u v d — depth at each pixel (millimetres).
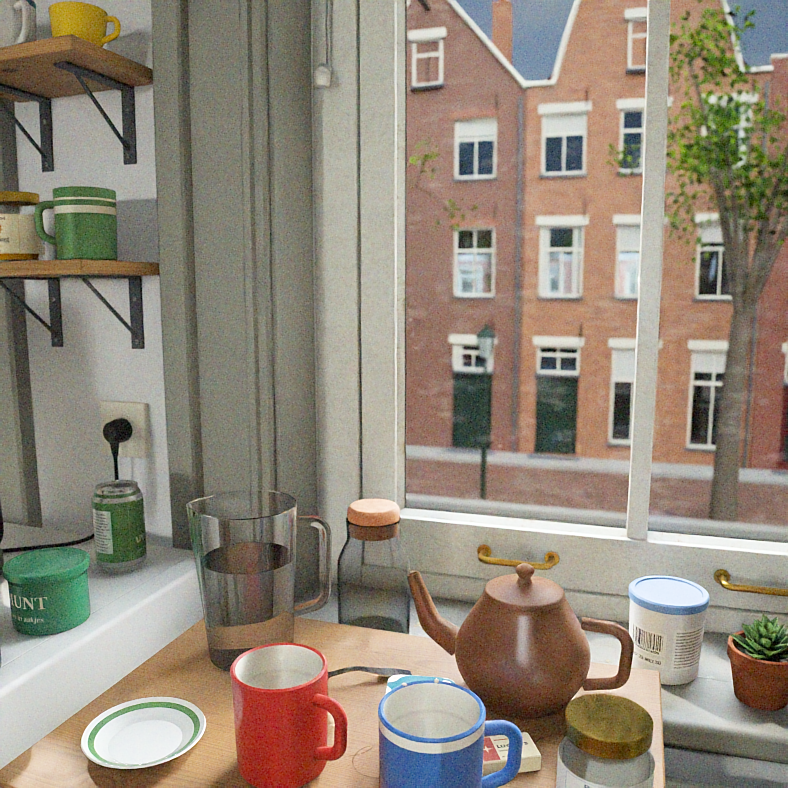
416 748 504
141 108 1013
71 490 1154
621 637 666
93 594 873
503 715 692
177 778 597
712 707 800
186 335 1003
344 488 1129
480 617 699
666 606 831
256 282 977
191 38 953
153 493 1101
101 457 1124
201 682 750
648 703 709
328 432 1124
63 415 1137
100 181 1052
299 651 639
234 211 969
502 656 667
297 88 1008
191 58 958
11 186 1090
